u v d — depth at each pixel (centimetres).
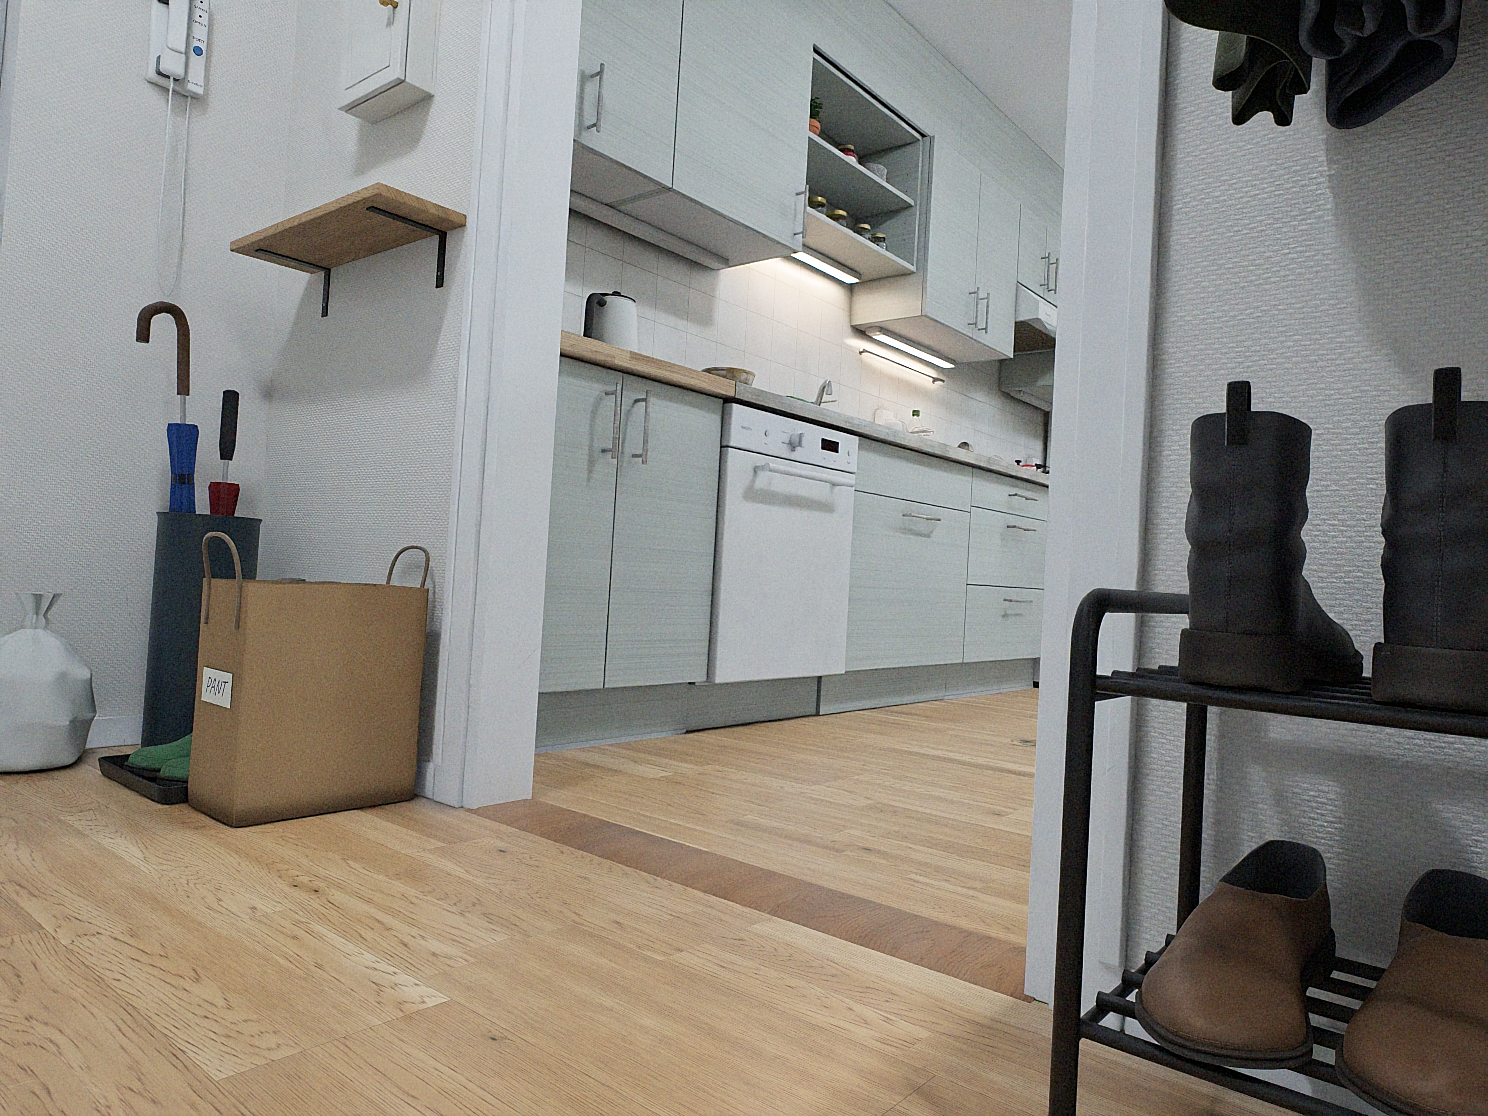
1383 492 81.8
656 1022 88.6
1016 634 387.1
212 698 147.4
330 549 194.4
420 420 176.4
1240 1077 58.2
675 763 208.5
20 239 180.0
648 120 254.9
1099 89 98.2
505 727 164.0
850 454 286.0
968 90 397.3
